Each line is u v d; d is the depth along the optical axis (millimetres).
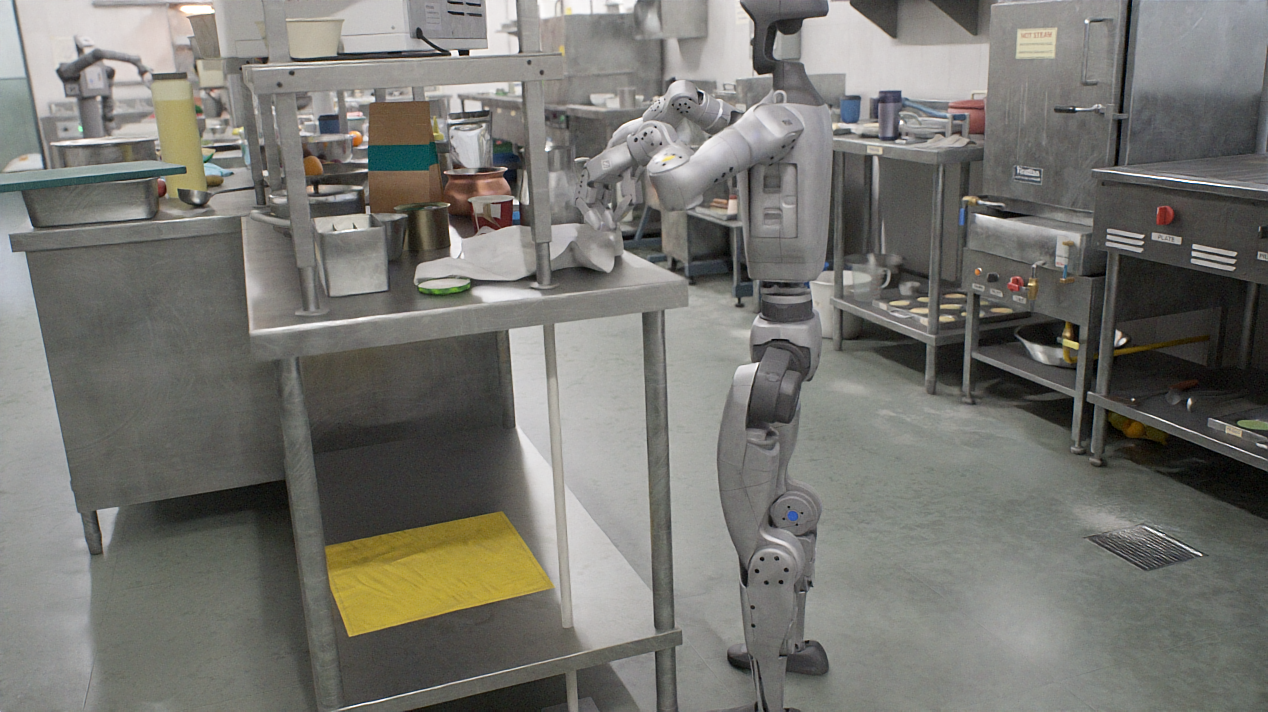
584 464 3239
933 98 4574
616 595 2010
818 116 1659
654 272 1761
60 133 9458
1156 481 2949
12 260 7223
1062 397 3659
